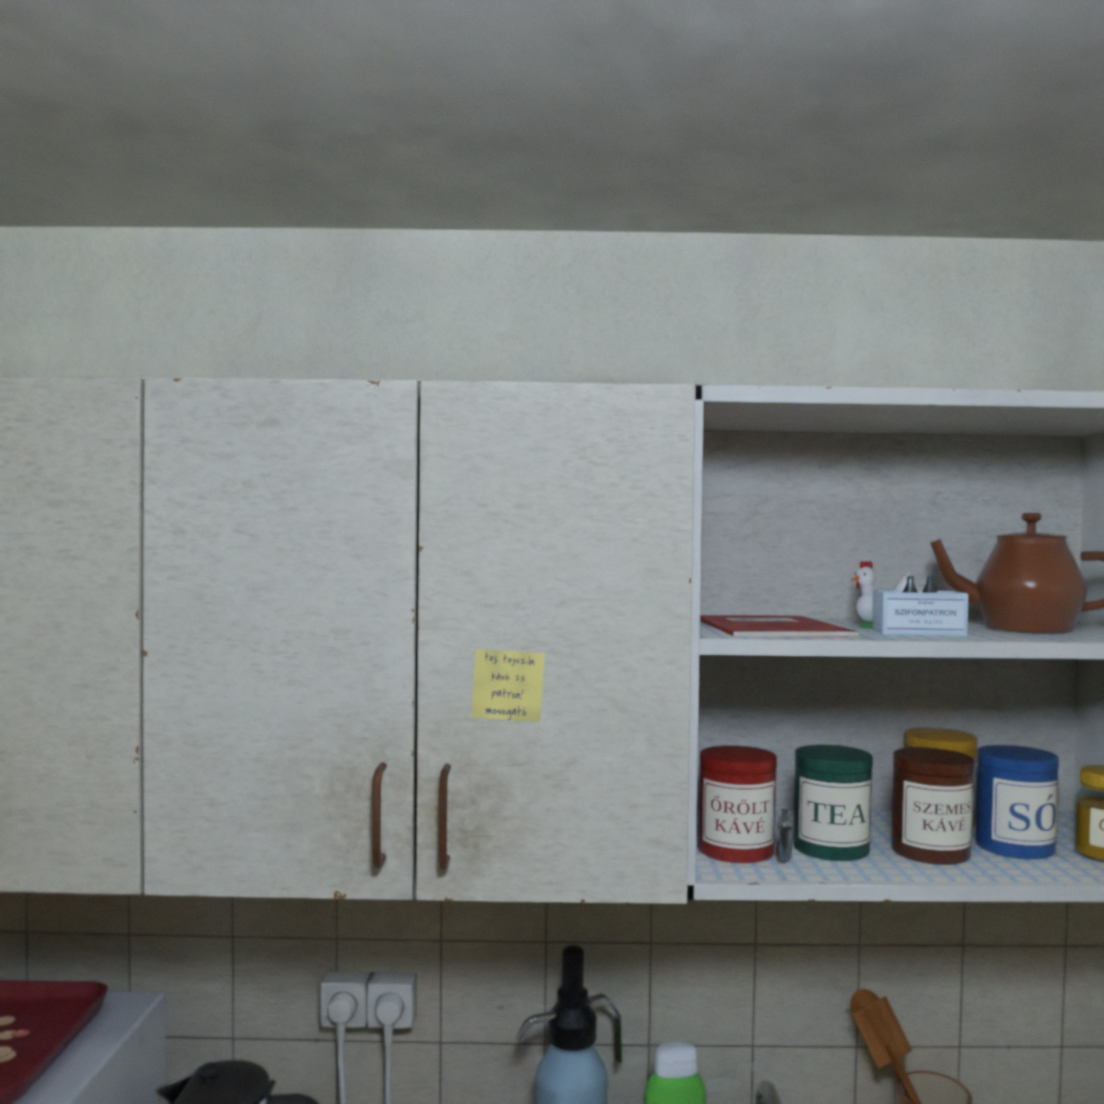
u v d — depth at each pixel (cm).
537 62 83.9
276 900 132.7
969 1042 133.2
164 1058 126.2
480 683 100.8
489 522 100.5
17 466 100.4
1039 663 131.6
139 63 84.5
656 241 131.4
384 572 100.6
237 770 101.1
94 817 101.2
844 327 131.7
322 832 101.3
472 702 100.8
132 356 131.8
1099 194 113.6
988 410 105.9
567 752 101.1
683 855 101.3
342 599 100.7
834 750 115.9
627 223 127.8
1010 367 131.8
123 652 100.8
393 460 100.4
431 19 77.0
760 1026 133.2
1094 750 126.9
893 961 133.0
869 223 126.1
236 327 131.7
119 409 100.2
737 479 131.0
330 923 132.8
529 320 131.7
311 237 131.4
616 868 101.3
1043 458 130.9
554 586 100.7
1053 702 131.7
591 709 101.0
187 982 133.0
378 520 100.5
